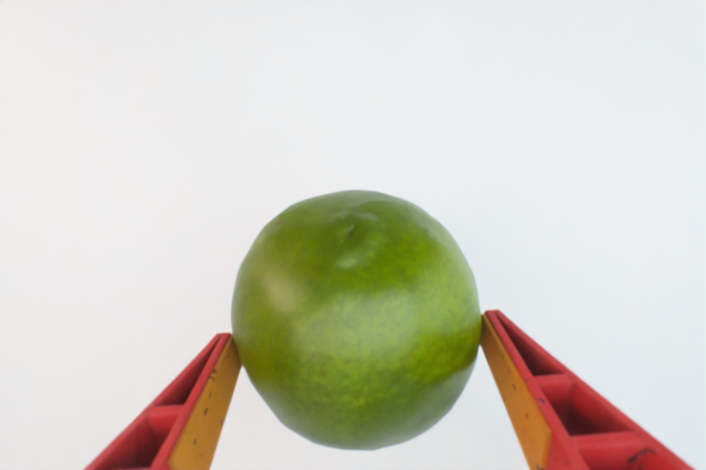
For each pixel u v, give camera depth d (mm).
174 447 75
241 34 264
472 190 238
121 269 255
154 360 247
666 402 216
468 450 224
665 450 63
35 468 248
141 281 253
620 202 229
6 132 274
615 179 231
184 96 263
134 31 272
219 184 254
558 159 235
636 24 239
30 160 270
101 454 74
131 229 257
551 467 71
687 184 227
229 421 239
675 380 217
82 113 269
